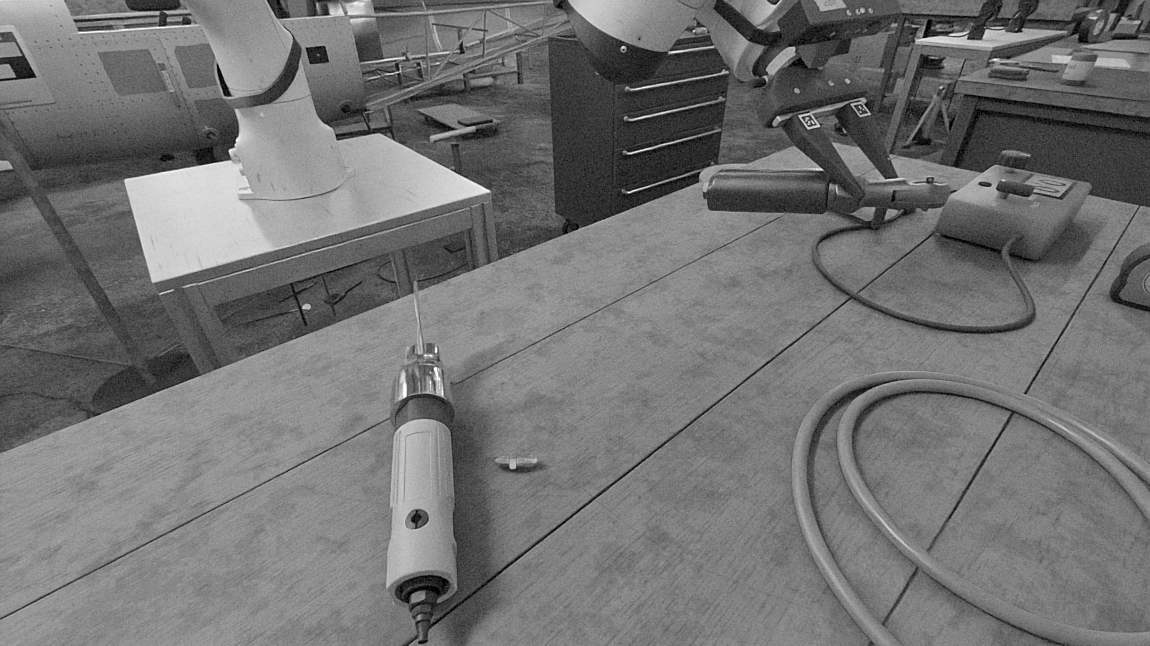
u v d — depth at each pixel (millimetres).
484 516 365
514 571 332
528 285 627
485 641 298
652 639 298
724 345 524
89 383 1889
